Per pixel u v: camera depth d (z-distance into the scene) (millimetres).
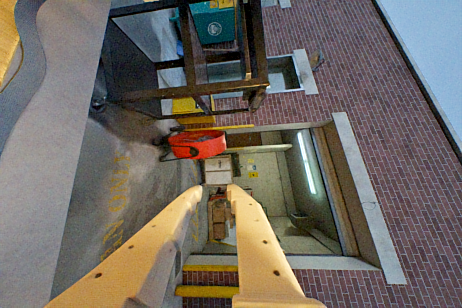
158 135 1693
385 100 2265
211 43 2997
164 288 50
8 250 168
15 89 185
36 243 191
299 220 3980
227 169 3159
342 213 2214
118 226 1018
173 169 1997
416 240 1755
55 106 228
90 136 886
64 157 232
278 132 6763
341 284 1721
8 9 189
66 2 260
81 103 268
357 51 2560
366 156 2075
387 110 2220
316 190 4156
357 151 2101
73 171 243
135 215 1192
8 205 171
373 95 2309
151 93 823
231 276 1864
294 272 1803
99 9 330
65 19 256
